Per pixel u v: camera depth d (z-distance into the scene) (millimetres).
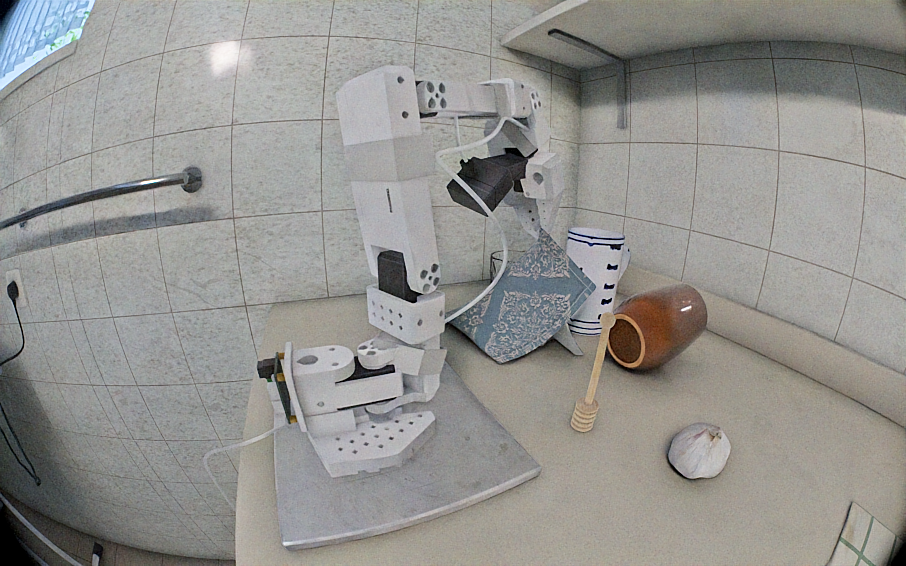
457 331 429
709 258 426
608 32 401
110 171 291
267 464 184
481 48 516
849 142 171
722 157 378
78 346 297
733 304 372
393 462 191
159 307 389
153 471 409
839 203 207
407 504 164
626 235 588
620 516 154
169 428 425
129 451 374
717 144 381
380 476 184
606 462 205
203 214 398
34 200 190
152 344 390
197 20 289
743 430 202
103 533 285
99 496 306
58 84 157
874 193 148
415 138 169
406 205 179
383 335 232
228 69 350
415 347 221
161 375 406
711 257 423
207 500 487
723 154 375
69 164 233
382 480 181
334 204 491
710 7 233
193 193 382
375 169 179
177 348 417
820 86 187
